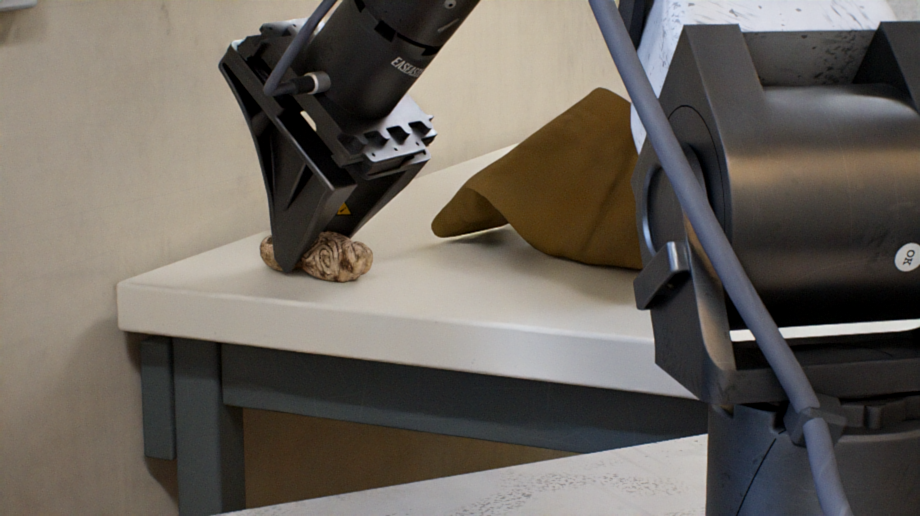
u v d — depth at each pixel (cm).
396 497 57.0
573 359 85.9
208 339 94.7
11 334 90.1
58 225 93.0
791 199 41.7
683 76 44.2
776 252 41.8
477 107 142.5
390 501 56.6
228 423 100.2
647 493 57.3
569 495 57.2
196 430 99.8
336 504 56.4
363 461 128.8
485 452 150.2
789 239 41.8
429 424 94.0
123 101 97.5
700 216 41.2
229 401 99.1
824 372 41.8
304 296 93.0
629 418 89.1
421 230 110.7
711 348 41.3
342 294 93.5
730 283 41.0
